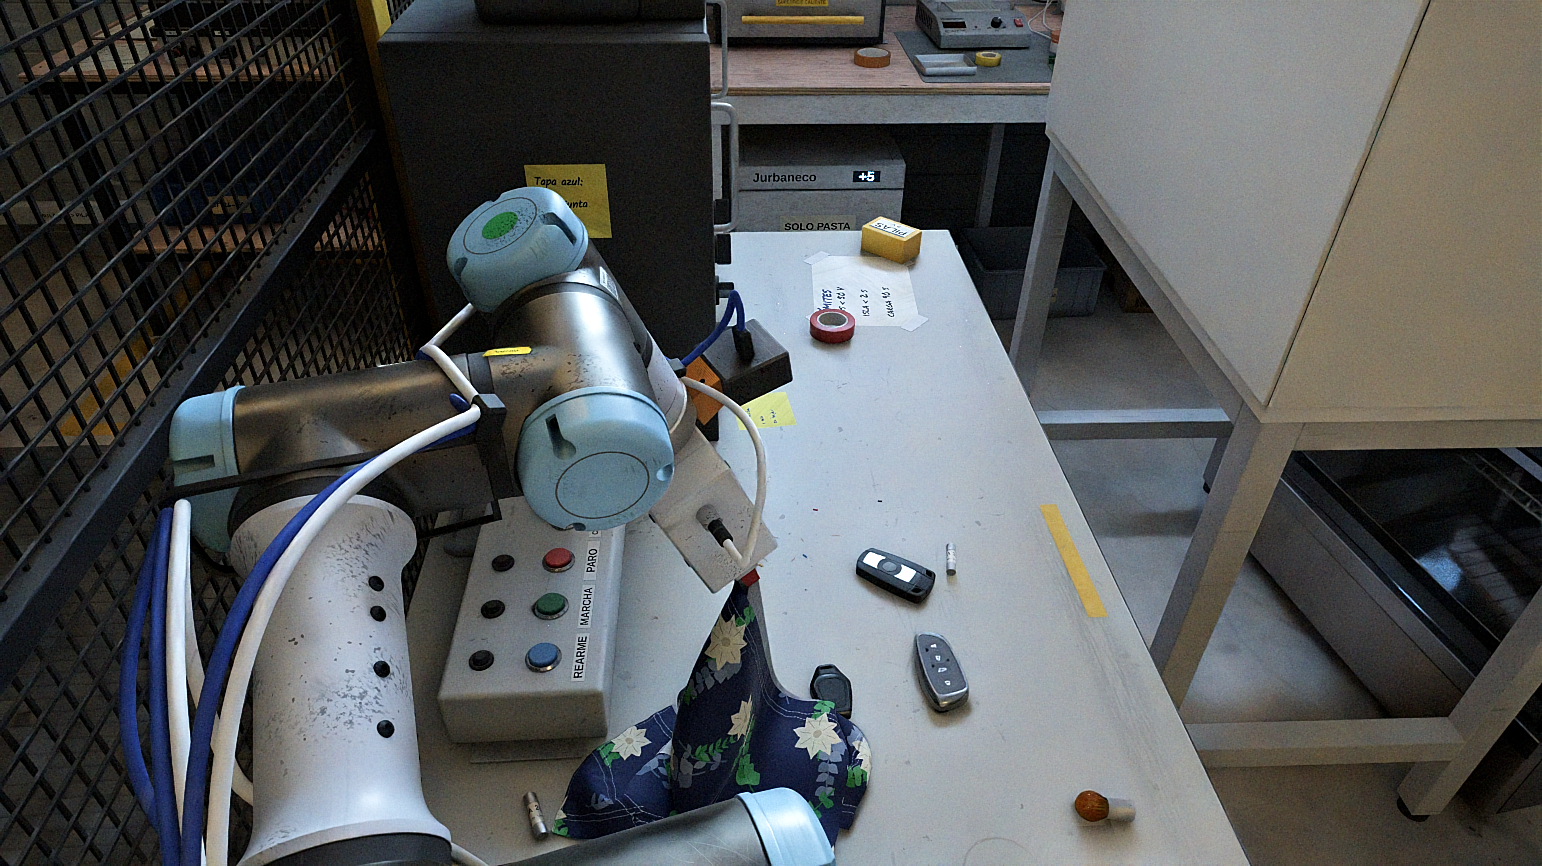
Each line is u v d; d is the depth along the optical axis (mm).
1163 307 1337
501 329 423
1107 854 730
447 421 342
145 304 2525
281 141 772
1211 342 1185
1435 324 1000
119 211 553
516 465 384
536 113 882
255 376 718
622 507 394
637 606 920
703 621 907
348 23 907
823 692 830
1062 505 1048
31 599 463
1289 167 1005
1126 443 2457
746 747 759
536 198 441
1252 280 1079
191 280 3044
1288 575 1985
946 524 1020
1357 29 894
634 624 903
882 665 869
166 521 327
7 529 459
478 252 429
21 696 466
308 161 822
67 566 489
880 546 992
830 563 971
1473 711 1479
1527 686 1414
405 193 1033
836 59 2411
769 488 1062
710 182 934
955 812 755
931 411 1183
